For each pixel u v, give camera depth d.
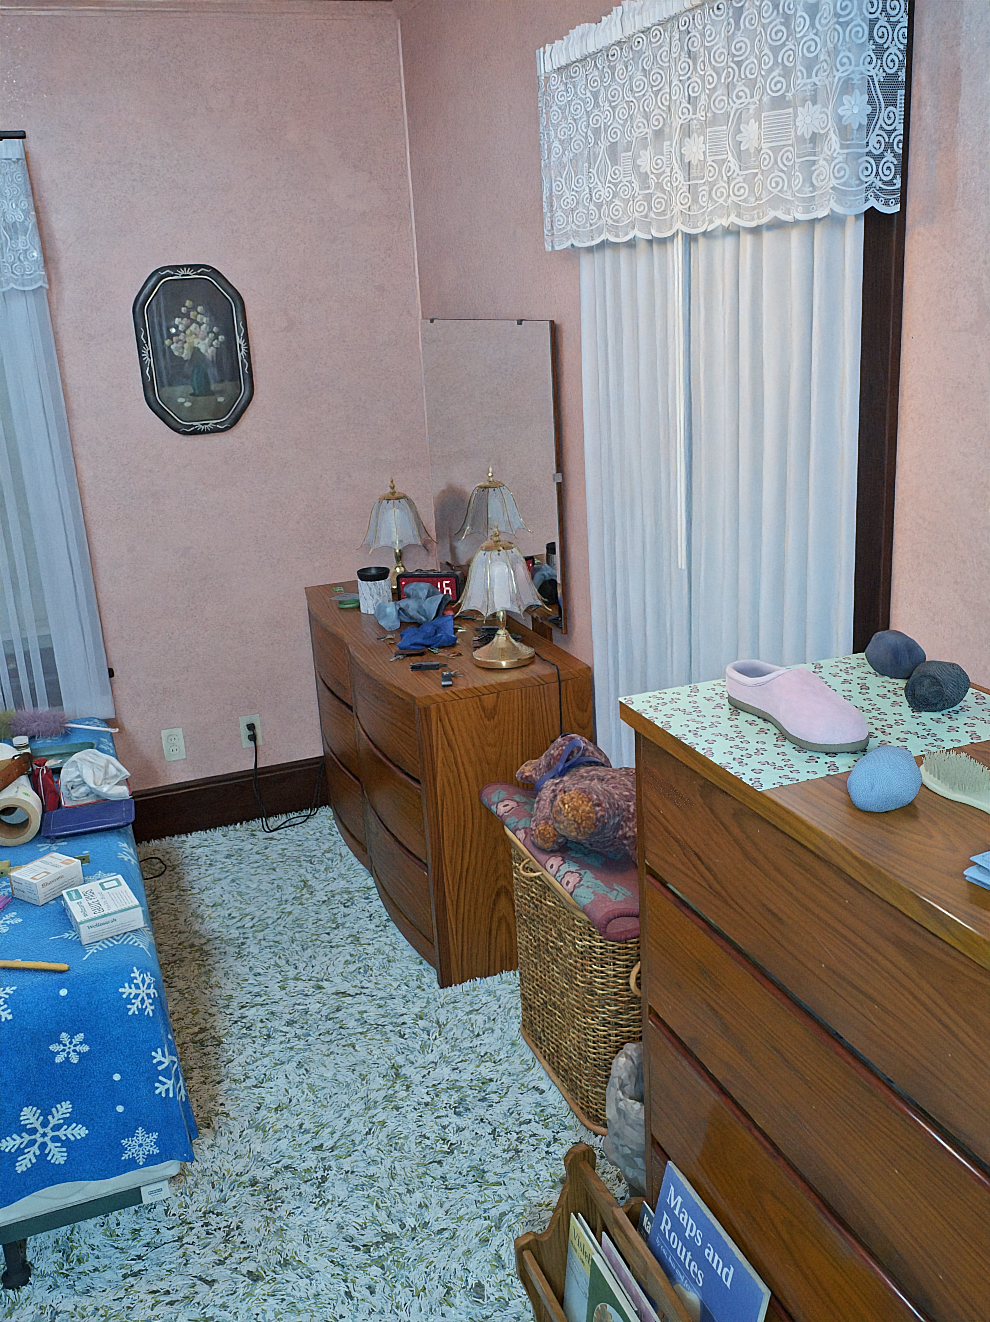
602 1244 1.821
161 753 4.035
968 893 1.154
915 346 1.764
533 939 2.717
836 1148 1.408
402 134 3.789
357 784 3.634
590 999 2.462
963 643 1.768
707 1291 1.718
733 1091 1.637
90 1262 2.306
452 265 3.589
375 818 3.390
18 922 2.278
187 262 3.665
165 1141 2.154
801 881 1.387
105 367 3.660
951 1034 1.173
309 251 3.782
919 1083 1.235
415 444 4.066
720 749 1.536
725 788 1.485
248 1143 2.607
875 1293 1.378
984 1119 1.146
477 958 3.132
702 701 1.712
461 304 3.569
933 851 1.239
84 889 2.298
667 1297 1.620
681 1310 1.599
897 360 1.795
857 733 1.488
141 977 2.103
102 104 3.474
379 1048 2.905
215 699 4.052
